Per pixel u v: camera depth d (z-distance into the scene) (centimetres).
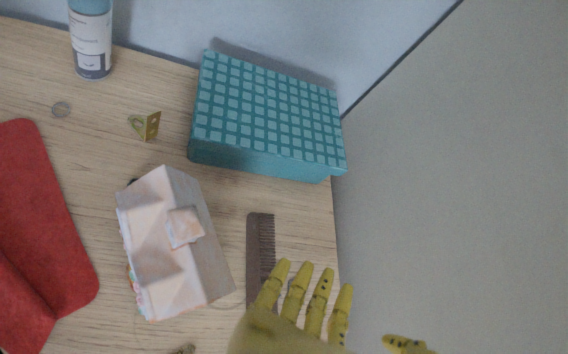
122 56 41.0
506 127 28.5
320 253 41.3
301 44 44.8
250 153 36.2
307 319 21.4
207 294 21.2
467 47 34.6
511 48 29.2
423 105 39.7
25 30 35.5
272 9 39.6
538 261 23.1
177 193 23.8
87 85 36.6
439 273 32.1
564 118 23.3
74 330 25.0
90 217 30.2
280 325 15.4
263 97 40.5
